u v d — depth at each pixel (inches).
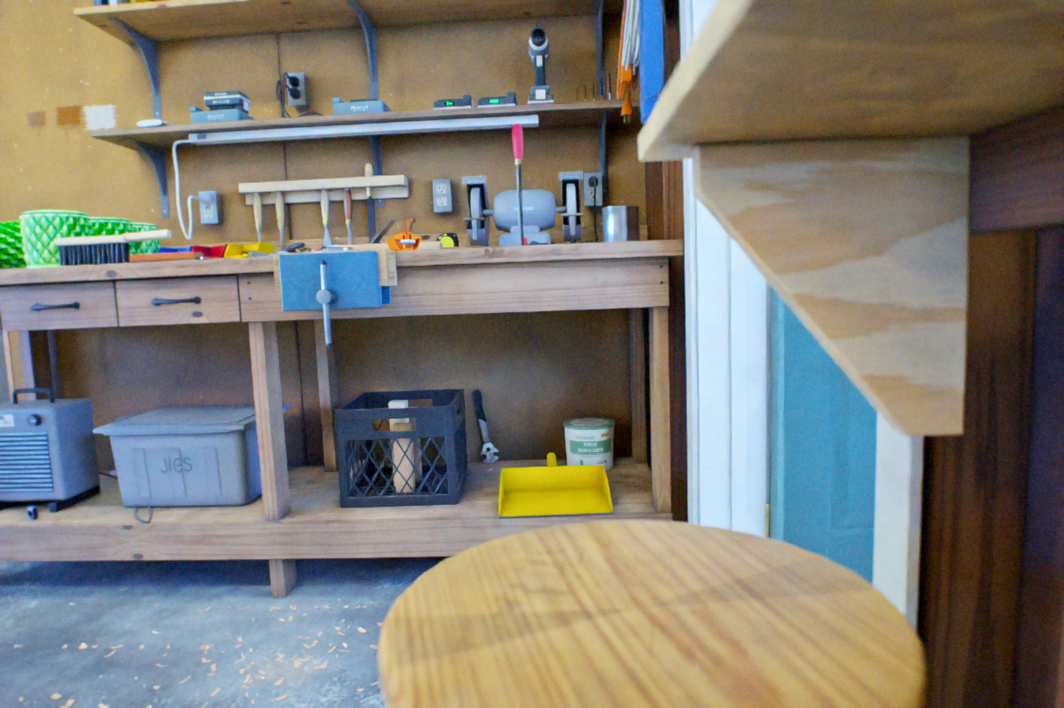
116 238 67.28
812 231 17.45
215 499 76.05
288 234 91.00
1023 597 23.49
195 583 76.27
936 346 17.66
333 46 88.11
